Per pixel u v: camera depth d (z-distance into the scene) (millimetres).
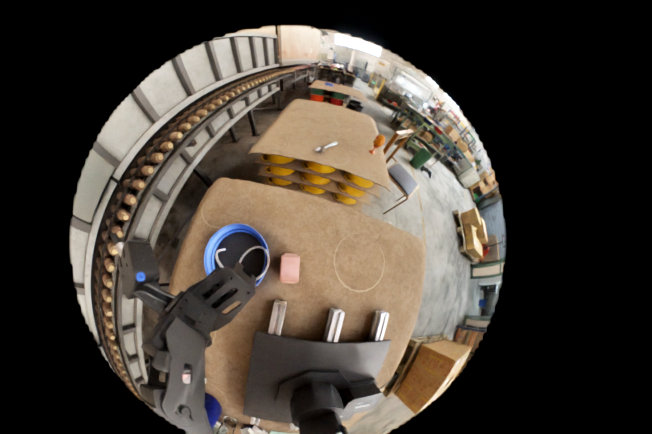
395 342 233
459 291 966
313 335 257
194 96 479
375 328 235
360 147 602
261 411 161
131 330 450
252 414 154
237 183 367
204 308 104
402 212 1319
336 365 203
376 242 308
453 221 1288
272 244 312
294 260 206
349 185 661
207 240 318
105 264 239
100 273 209
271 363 210
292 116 695
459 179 1527
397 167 963
